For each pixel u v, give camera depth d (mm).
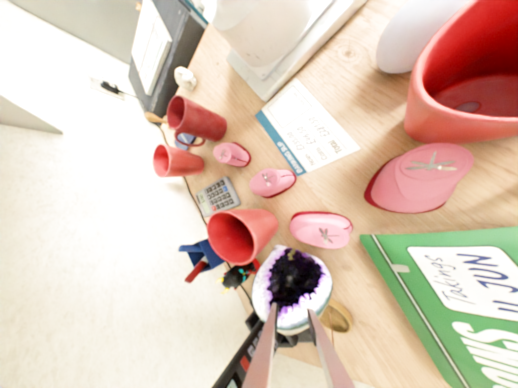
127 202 325
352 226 185
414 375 165
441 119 84
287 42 189
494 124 70
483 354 116
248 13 153
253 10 151
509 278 105
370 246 164
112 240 268
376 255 161
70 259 222
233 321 311
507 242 109
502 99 113
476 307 116
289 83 222
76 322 192
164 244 319
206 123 276
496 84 114
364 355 194
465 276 118
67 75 441
